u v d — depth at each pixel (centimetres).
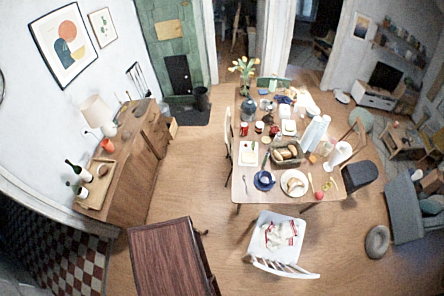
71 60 83.1
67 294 85.8
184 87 248.9
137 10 152.0
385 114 238.9
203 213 163.7
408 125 162.4
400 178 111.1
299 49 423.1
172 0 139.3
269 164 110.4
